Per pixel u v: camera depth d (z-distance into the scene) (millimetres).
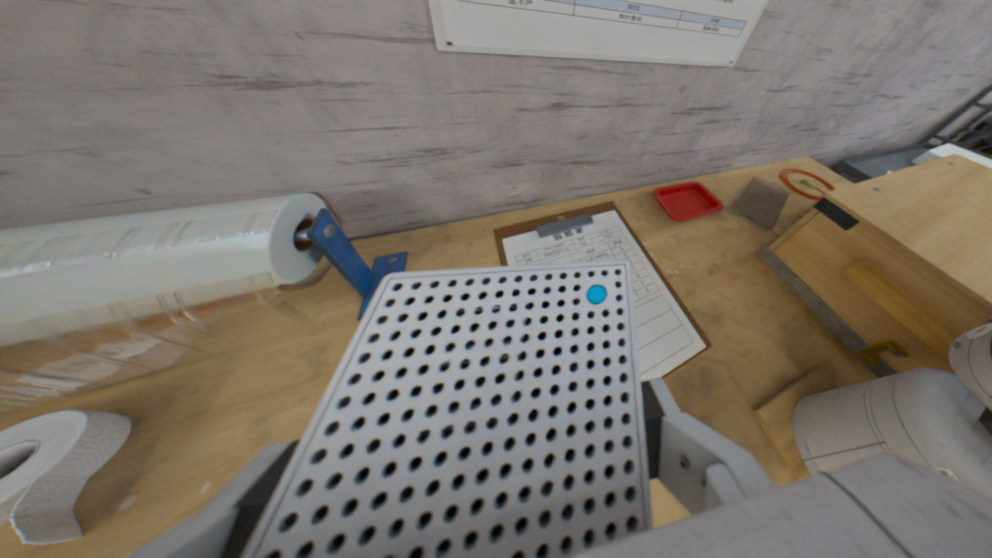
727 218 639
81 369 276
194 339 309
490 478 66
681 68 475
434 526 60
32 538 187
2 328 187
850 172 965
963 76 1117
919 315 307
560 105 427
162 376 281
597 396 80
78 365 278
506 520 62
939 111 1335
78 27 206
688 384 353
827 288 412
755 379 371
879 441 240
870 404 258
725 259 535
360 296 374
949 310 303
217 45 240
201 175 301
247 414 270
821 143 992
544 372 81
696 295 460
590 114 464
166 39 227
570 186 577
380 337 79
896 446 228
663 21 395
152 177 285
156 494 226
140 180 283
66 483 215
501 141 429
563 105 430
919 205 413
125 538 209
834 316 405
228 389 282
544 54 359
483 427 71
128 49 222
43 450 212
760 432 325
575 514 65
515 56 349
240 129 287
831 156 1141
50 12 197
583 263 106
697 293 464
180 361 293
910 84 947
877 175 998
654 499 269
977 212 425
